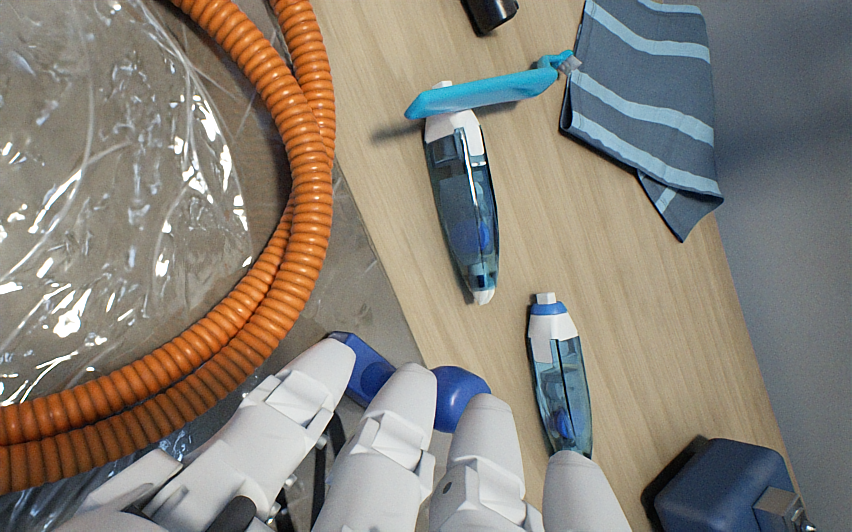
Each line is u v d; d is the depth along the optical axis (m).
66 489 0.163
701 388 0.347
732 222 0.367
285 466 0.066
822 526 0.427
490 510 0.075
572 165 0.286
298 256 0.169
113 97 0.171
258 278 0.180
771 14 0.306
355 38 0.217
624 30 0.304
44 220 0.161
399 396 0.098
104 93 0.170
